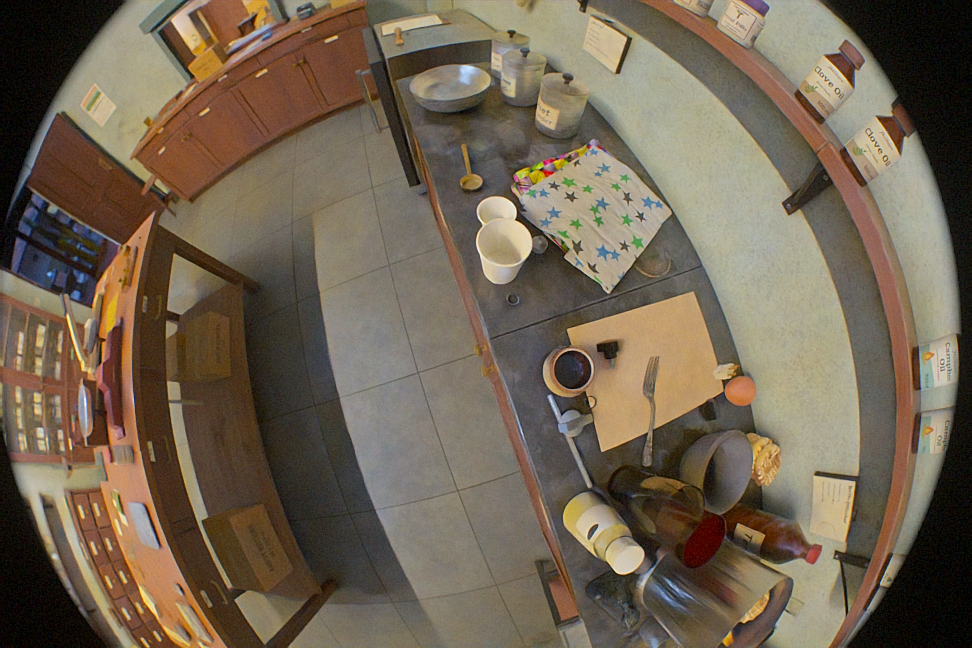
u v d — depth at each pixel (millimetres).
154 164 1017
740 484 303
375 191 1540
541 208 476
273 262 1462
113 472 374
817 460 220
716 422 402
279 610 974
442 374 1308
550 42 554
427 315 1368
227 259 1489
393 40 699
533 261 471
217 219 1582
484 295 459
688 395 412
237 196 1618
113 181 875
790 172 196
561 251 474
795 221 224
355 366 1321
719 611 155
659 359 427
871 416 111
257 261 1470
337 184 1568
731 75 196
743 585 162
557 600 905
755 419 396
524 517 1157
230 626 354
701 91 272
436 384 1299
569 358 426
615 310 451
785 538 188
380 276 1417
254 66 953
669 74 310
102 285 555
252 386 1303
